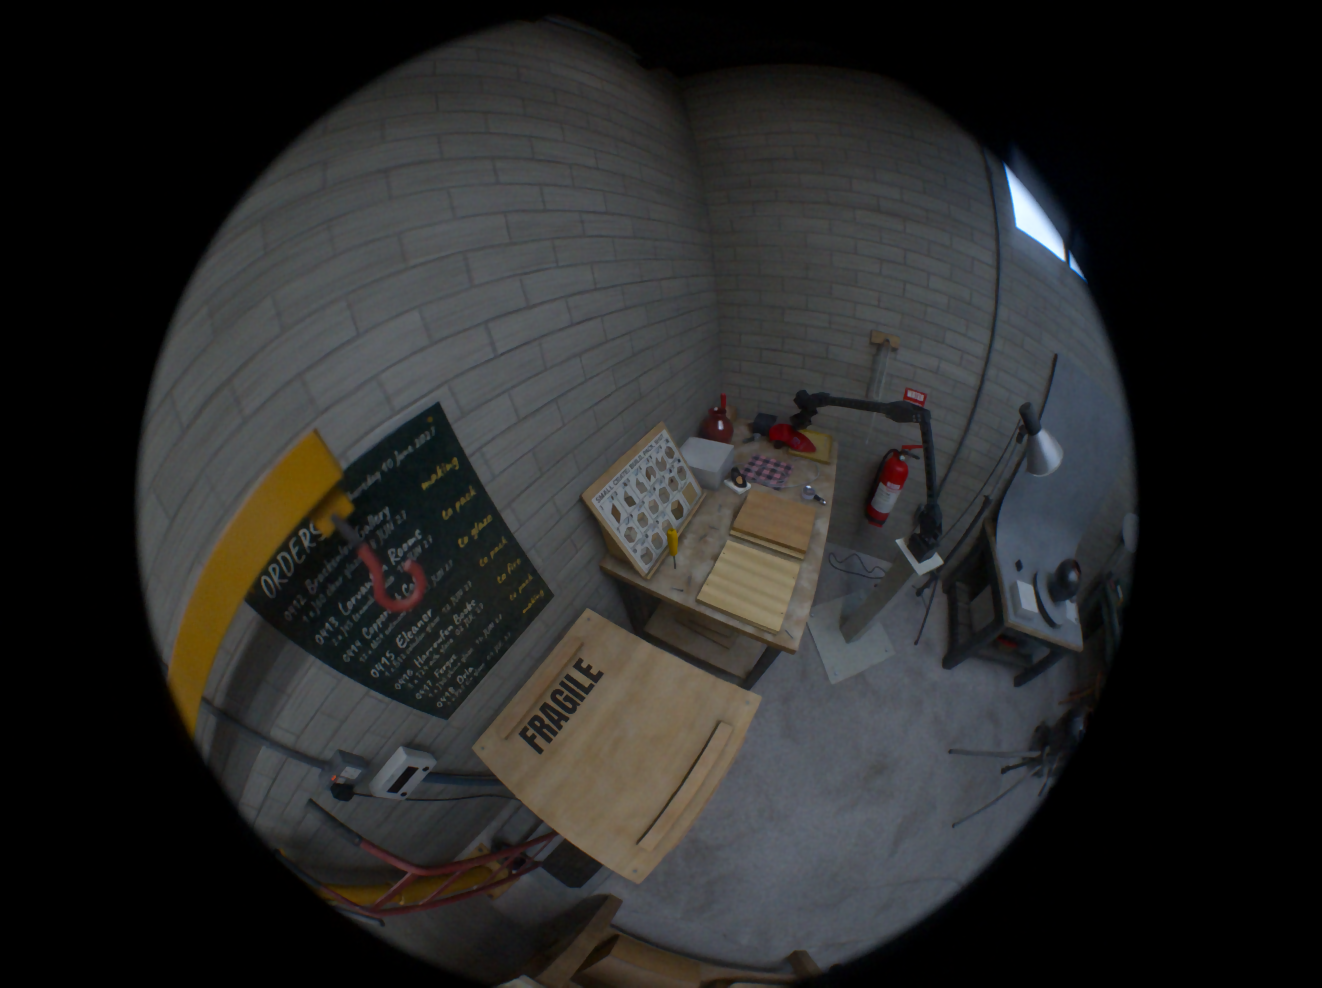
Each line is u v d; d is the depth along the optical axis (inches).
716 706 25.84
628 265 26.73
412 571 11.95
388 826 12.88
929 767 22.30
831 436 52.00
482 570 23.30
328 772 8.59
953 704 28.91
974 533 38.63
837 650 48.60
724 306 48.01
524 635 30.74
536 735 25.47
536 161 12.54
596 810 18.91
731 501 43.91
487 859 11.53
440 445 17.42
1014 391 19.32
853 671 44.23
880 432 44.94
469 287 15.11
